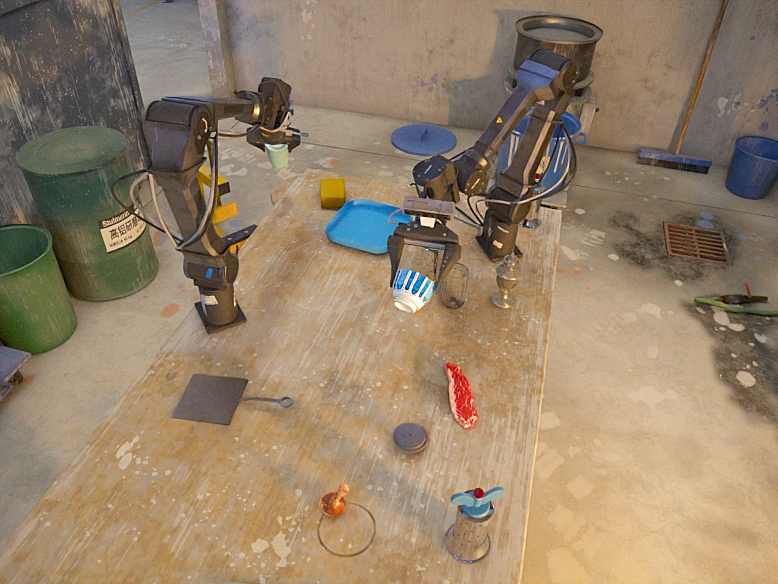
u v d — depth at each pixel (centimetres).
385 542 85.1
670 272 275.4
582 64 302.6
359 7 357.4
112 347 229.8
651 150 351.2
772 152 328.8
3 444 194.9
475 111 377.7
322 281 129.3
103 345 230.5
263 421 100.6
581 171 346.4
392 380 108.4
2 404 207.4
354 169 340.8
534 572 167.8
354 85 388.7
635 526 179.1
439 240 108.2
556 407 213.3
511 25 340.8
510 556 83.9
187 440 97.3
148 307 247.8
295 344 114.6
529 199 125.4
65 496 89.0
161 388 105.4
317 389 106.3
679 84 335.8
